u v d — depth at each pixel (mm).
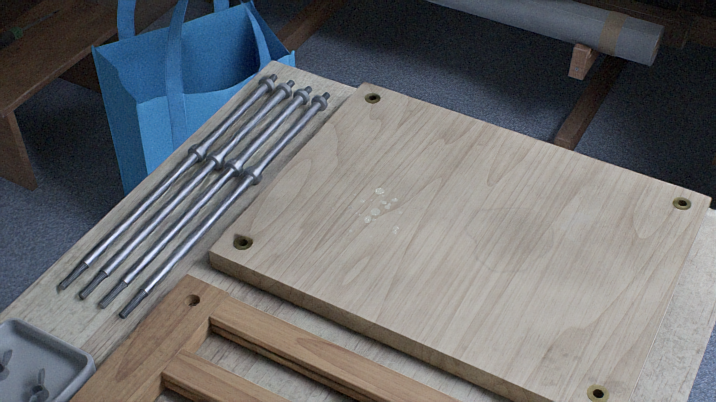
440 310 622
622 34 1856
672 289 636
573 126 2084
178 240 693
